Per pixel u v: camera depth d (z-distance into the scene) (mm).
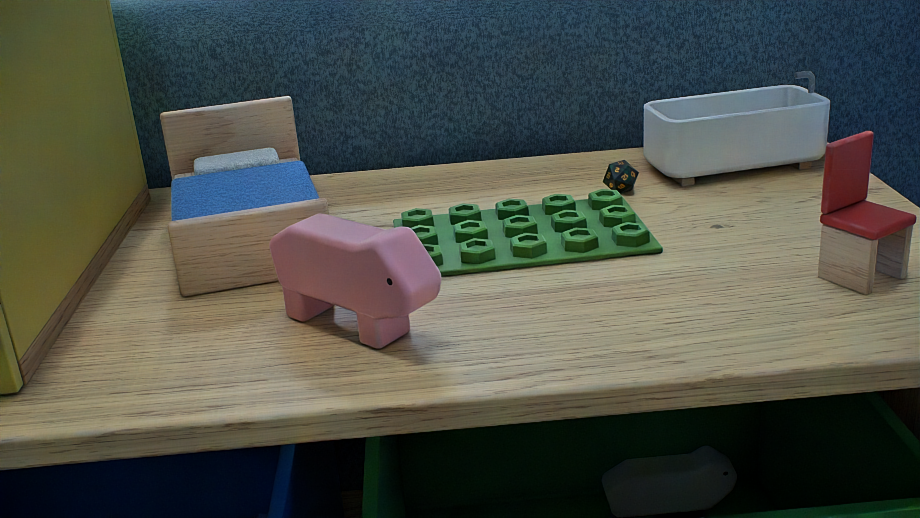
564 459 856
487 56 786
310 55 780
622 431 848
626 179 692
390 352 511
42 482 837
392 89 792
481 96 797
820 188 683
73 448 465
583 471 862
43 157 555
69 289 577
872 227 520
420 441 841
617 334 512
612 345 501
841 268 540
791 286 548
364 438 922
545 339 512
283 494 581
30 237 527
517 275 587
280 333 540
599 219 647
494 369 488
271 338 535
